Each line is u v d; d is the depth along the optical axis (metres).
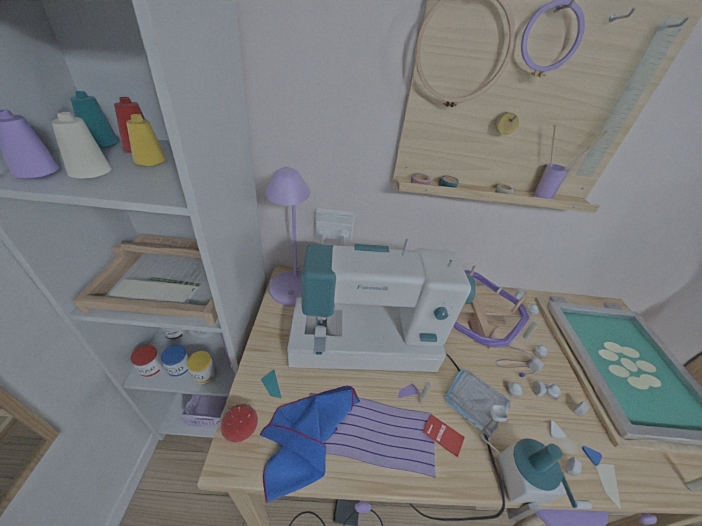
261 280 1.032
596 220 0.918
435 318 0.681
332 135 0.779
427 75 0.670
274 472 0.577
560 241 0.971
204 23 0.493
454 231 0.957
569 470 0.640
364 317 0.808
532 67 0.623
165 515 1.060
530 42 0.626
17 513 0.677
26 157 0.531
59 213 0.692
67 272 0.728
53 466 0.763
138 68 0.673
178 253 0.847
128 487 1.061
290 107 0.739
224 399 1.313
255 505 0.802
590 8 0.588
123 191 0.560
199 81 0.497
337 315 0.802
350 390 0.720
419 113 0.720
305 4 0.614
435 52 0.642
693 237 0.948
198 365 0.951
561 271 1.051
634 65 0.646
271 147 0.802
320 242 0.997
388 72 0.687
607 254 0.999
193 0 0.453
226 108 0.613
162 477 1.144
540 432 0.703
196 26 0.470
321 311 0.670
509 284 1.096
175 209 0.542
